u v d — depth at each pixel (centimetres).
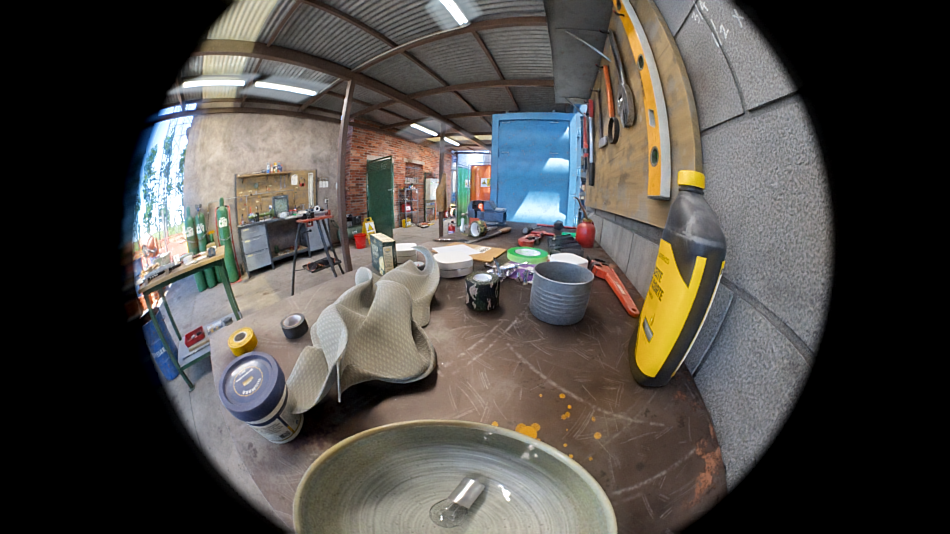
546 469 6.3
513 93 286.4
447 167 861.8
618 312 30.8
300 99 208.3
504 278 44.4
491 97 313.1
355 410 12.5
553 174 243.0
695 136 15.5
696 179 12.4
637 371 15.8
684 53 10.1
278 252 250.8
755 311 6.0
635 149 39.4
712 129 12.1
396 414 13.3
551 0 28.2
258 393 5.6
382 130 475.0
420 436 8.2
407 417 13.3
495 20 106.9
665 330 13.4
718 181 13.3
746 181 8.0
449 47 162.6
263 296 146.1
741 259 9.5
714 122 11.1
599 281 44.7
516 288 41.8
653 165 26.9
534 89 260.3
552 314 28.5
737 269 10.1
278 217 227.2
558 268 36.4
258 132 168.5
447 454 8.4
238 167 150.8
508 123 247.9
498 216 123.1
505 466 7.7
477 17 109.7
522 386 17.9
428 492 6.0
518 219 272.6
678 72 13.1
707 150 14.4
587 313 31.5
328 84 196.3
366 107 332.4
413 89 276.4
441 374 19.3
